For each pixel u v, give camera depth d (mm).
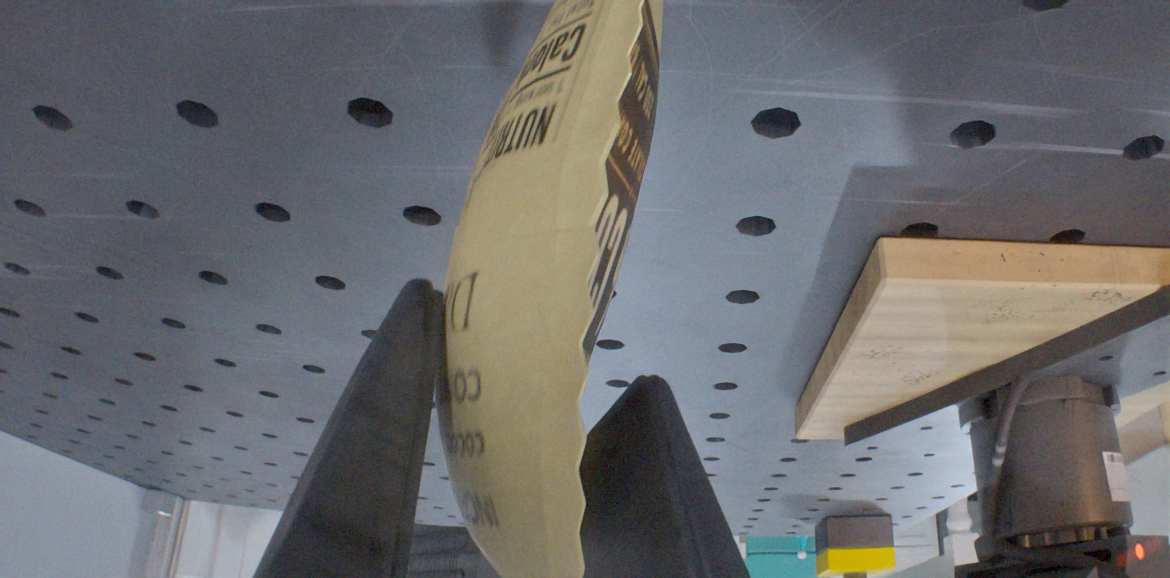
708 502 61
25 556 543
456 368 56
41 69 156
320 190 212
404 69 168
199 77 165
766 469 531
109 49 153
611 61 53
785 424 428
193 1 143
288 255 247
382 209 222
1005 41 163
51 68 156
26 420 487
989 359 292
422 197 217
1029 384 285
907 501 661
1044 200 222
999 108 184
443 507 699
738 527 777
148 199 212
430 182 210
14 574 526
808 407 356
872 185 215
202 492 723
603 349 324
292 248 243
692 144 197
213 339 319
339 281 274
